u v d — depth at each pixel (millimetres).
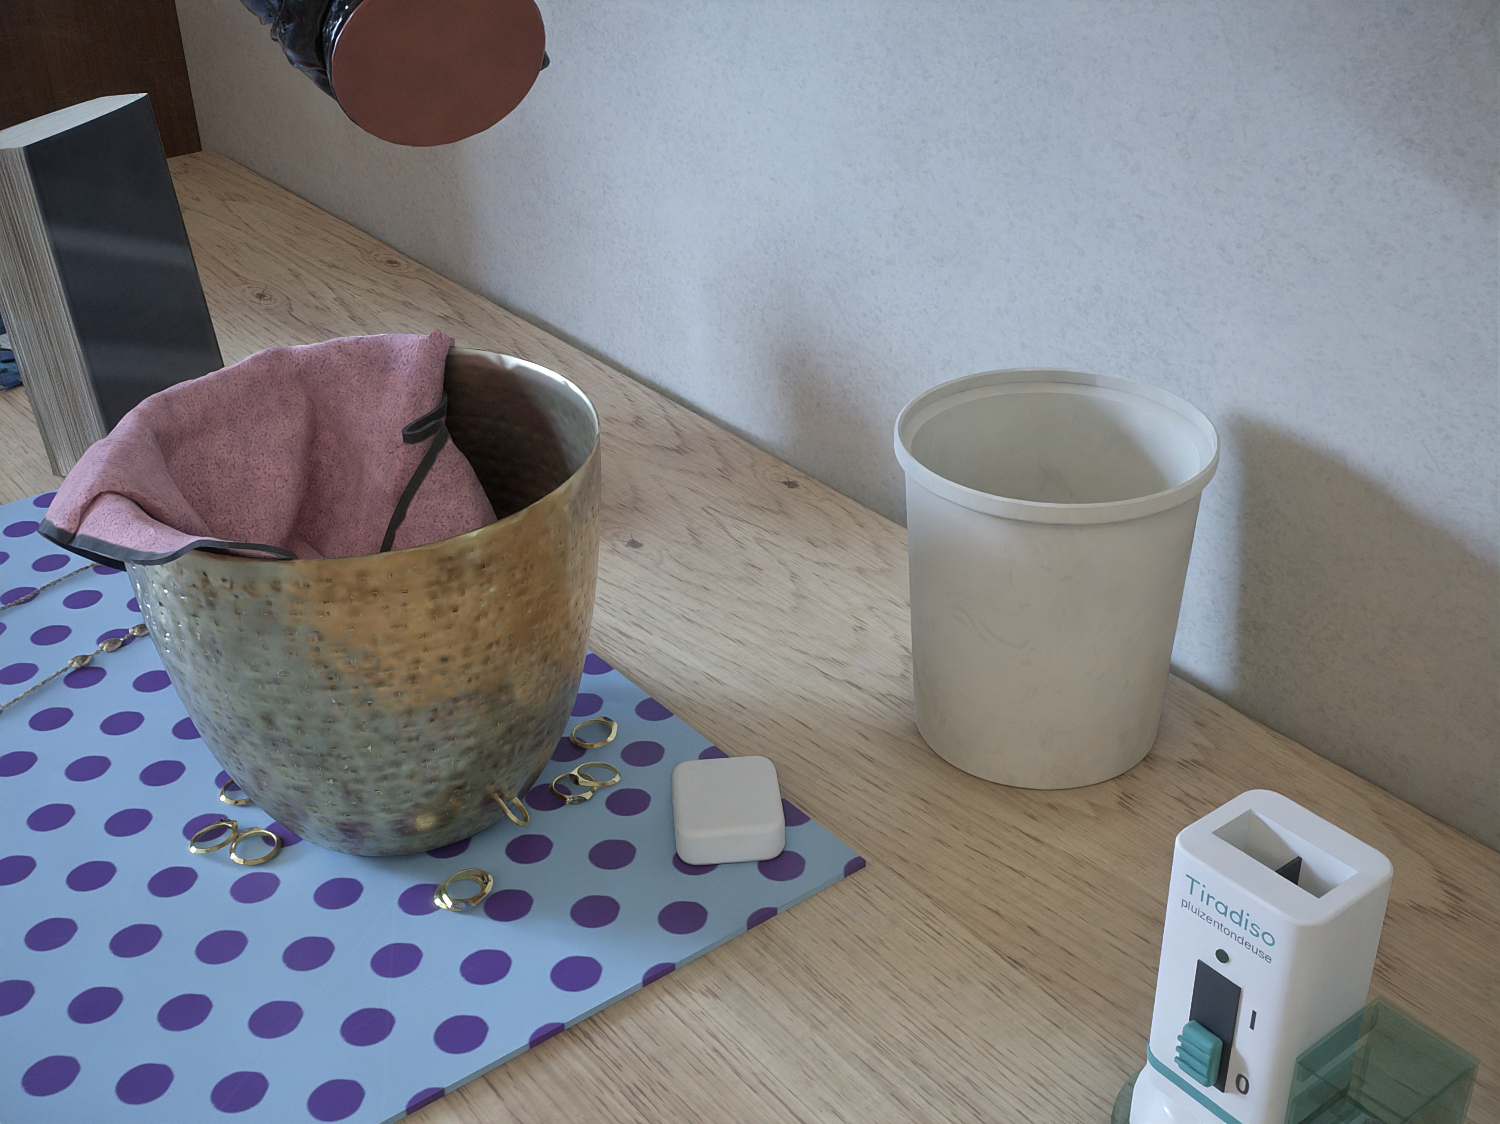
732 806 636
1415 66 580
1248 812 466
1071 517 600
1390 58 587
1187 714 714
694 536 855
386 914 615
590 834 651
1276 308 658
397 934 606
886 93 793
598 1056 558
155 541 542
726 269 941
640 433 958
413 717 573
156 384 939
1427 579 643
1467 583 630
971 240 780
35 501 898
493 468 692
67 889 631
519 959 593
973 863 636
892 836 651
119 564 631
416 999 578
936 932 605
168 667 595
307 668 555
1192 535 645
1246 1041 455
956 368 816
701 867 633
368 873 635
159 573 556
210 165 1415
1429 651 653
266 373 663
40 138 854
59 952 602
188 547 522
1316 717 708
